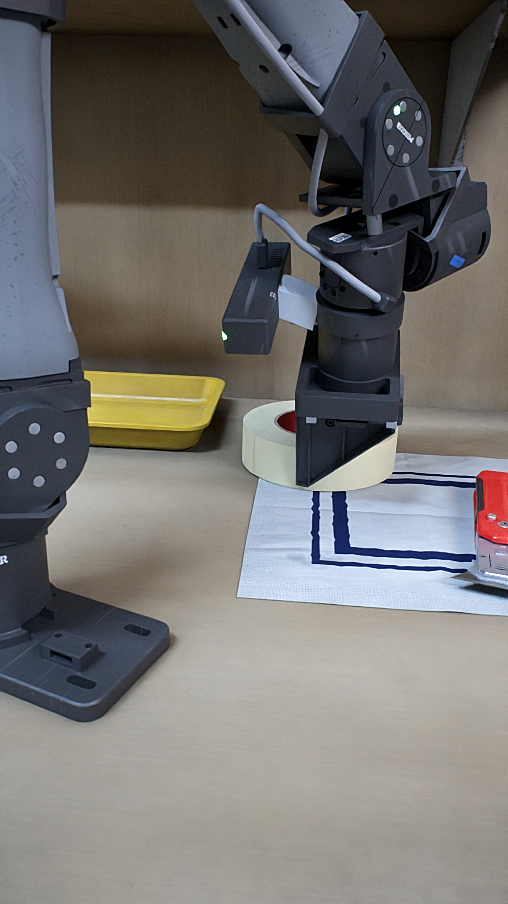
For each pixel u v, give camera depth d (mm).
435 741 334
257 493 583
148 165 752
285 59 380
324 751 327
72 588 446
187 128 736
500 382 805
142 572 466
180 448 663
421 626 419
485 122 713
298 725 342
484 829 290
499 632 416
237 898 260
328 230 461
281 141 734
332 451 561
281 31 370
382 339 494
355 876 269
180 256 783
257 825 289
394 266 464
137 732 334
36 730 334
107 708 346
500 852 280
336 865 273
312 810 296
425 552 499
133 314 810
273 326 480
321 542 508
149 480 604
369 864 274
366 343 492
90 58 720
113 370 836
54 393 349
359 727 341
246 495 581
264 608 432
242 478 613
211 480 607
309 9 372
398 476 624
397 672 380
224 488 593
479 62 561
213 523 534
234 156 742
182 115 732
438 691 367
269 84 408
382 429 538
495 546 481
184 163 749
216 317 804
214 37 705
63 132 747
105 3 570
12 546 361
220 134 736
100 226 778
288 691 364
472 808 300
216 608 430
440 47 693
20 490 346
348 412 502
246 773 313
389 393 498
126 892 260
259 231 499
